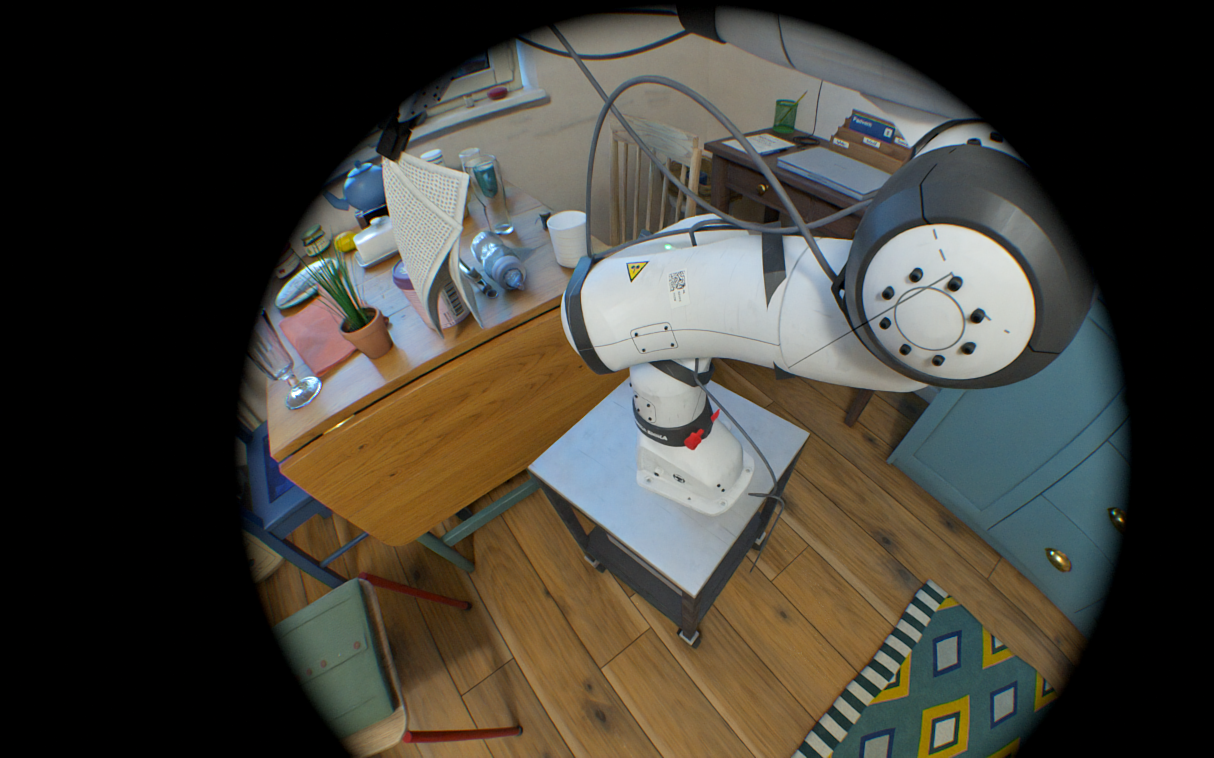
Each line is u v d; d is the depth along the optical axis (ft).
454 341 2.190
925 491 4.396
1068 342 0.407
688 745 3.088
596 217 5.316
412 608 3.674
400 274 1.974
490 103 3.393
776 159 3.731
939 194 0.389
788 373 1.077
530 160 4.230
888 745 3.018
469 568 3.810
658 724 3.178
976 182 0.361
